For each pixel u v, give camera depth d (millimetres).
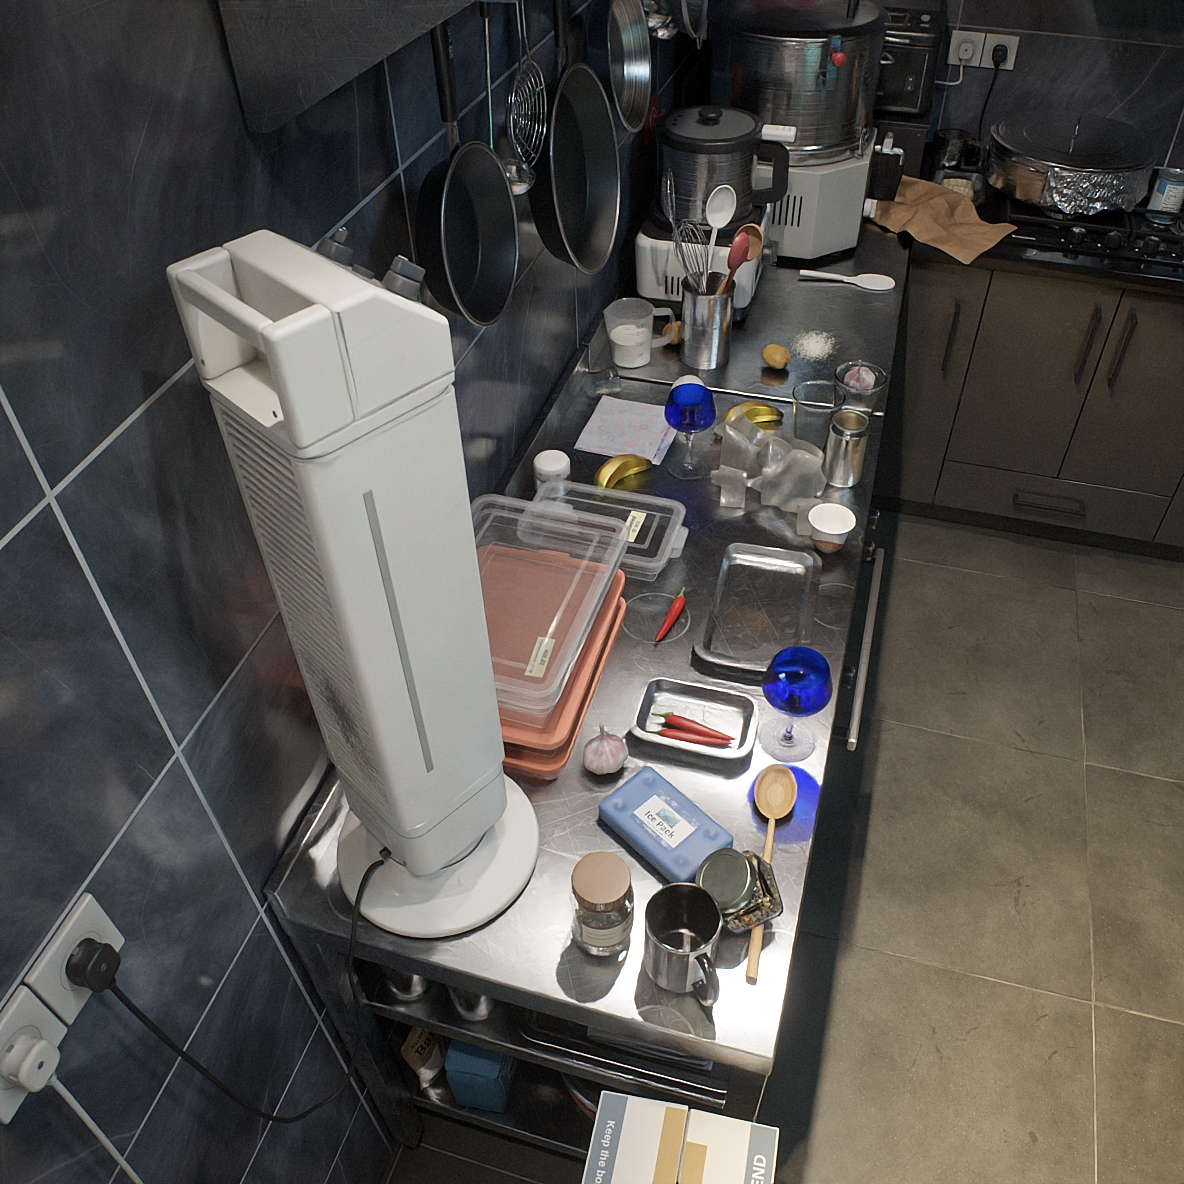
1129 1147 1740
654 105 2129
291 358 651
